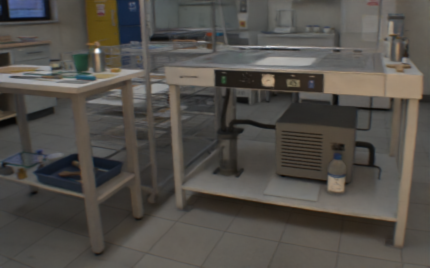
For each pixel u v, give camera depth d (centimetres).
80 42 545.1
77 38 538.7
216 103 286.7
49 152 298.8
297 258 164.5
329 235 181.7
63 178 183.3
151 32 473.0
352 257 163.6
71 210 207.0
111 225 192.4
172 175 226.0
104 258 164.5
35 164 200.1
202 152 265.7
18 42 369.4
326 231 185.3
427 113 401.9
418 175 246.8
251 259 164.5
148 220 197.8
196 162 278.6
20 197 220.7
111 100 233.6
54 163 190.2
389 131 343.3
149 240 179.4
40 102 399.7
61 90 146.3
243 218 199.6
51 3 499.1
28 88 153.1
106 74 175.0
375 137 327.6
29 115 392.6
